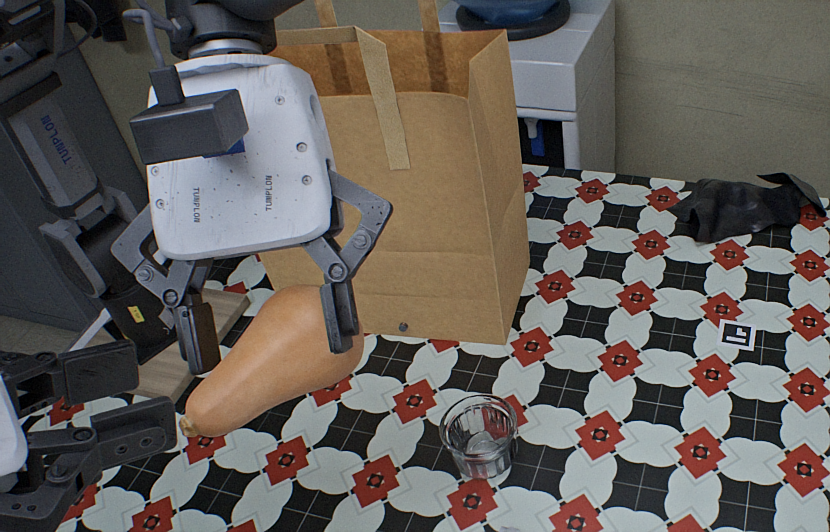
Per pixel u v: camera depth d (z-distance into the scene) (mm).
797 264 865
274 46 401
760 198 929
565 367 764
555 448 692
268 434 715
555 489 660
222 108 319
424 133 617
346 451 698
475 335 785
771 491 648
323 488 668
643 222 934
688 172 1647
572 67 1117
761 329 792
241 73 368
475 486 665
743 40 1393
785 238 900
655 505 644
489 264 707
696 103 1518
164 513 652
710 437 694
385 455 693
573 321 812
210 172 371
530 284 858
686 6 1374
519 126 1361
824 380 737
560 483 664
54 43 555
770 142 1538
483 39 679
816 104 1448
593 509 644
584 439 698
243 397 392
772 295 829
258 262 910
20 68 552
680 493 652
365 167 644
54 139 605
